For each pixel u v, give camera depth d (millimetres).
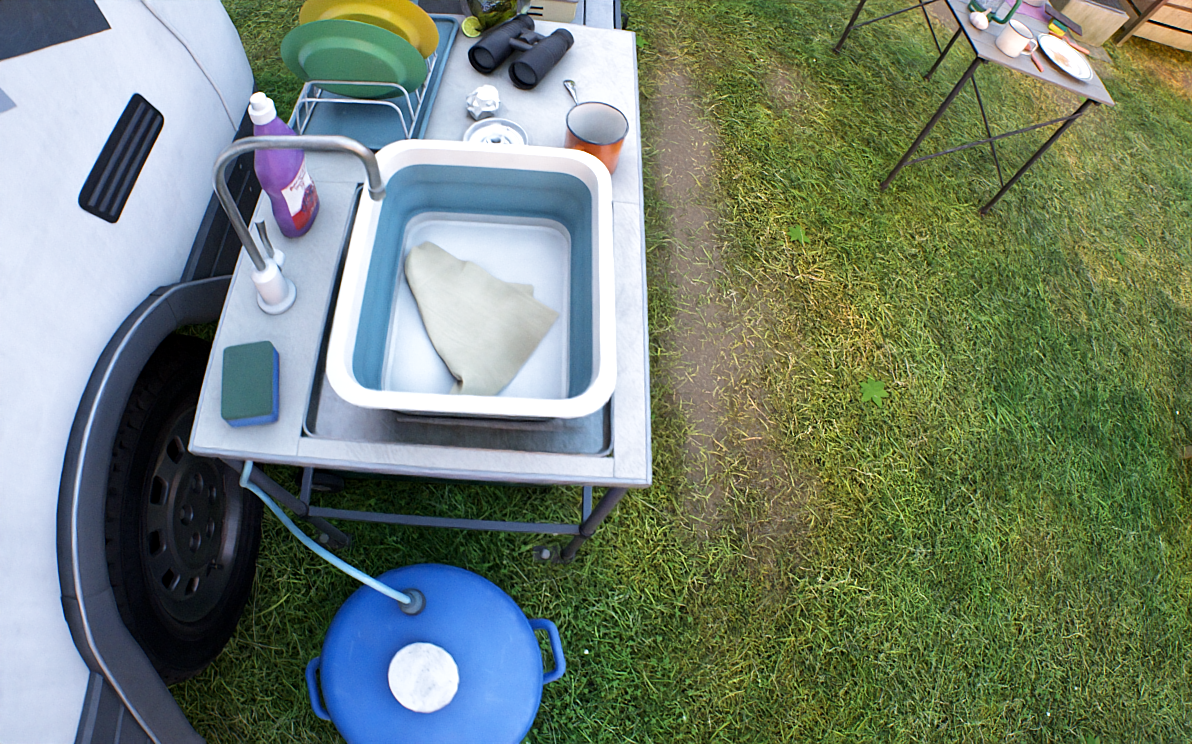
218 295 905
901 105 2319
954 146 2312
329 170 835
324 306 751
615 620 1387
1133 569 1651
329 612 1298
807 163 2082
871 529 1572
